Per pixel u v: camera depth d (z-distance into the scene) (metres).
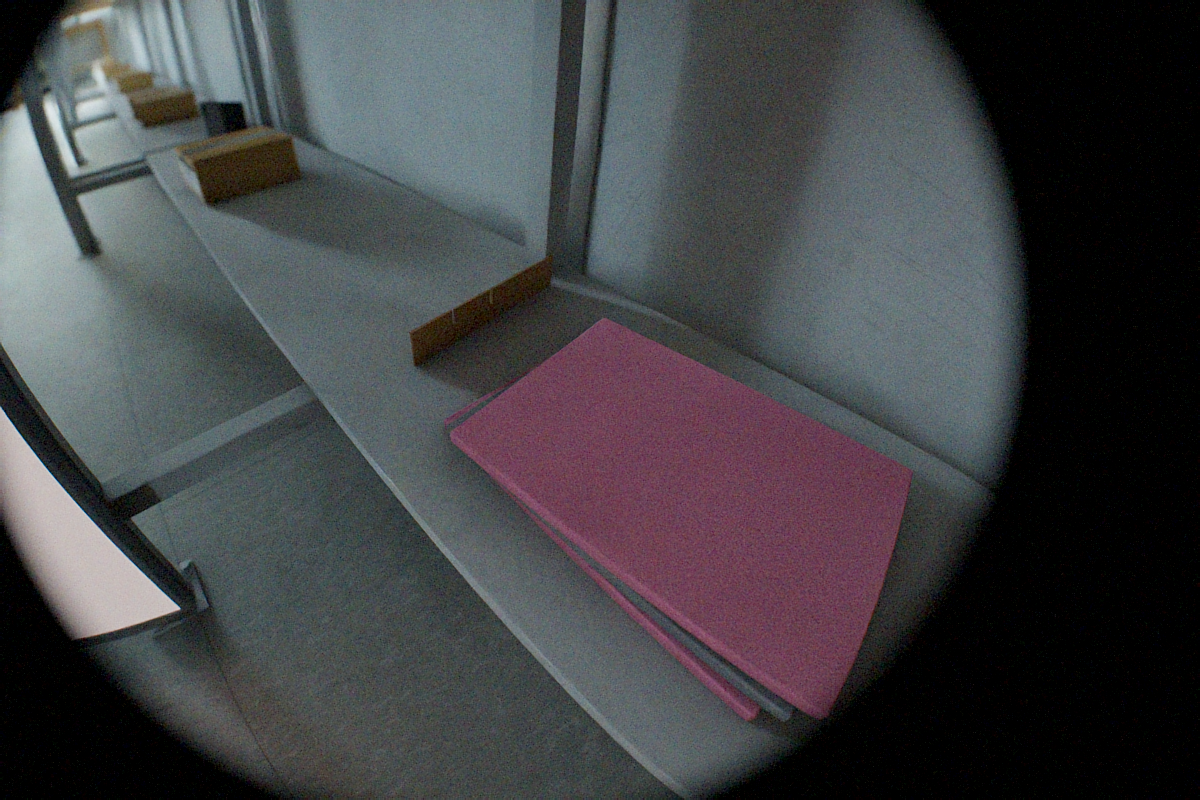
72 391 0.725
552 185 0.560
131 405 0.705
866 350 0.431
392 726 0.381
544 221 0.591
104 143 2.205
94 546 0.306
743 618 0.246
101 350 0.818
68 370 0.769
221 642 0.432
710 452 0.346
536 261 0.634
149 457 0.623
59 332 0.863
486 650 0.439
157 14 2.417
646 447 0.351
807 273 0.450
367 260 0.668
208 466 0.414
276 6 1.131
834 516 0.296
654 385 0.407
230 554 0.513
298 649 0.433
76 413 0.684
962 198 0.321
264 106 1.303
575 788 0.337
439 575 0.503
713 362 0.485
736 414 0.377
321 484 0.599
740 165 0.460
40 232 1.290
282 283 0.617
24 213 1.444
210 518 0.551
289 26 1.117
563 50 0.474
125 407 0.701
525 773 0.350
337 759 0.353
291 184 0.937
